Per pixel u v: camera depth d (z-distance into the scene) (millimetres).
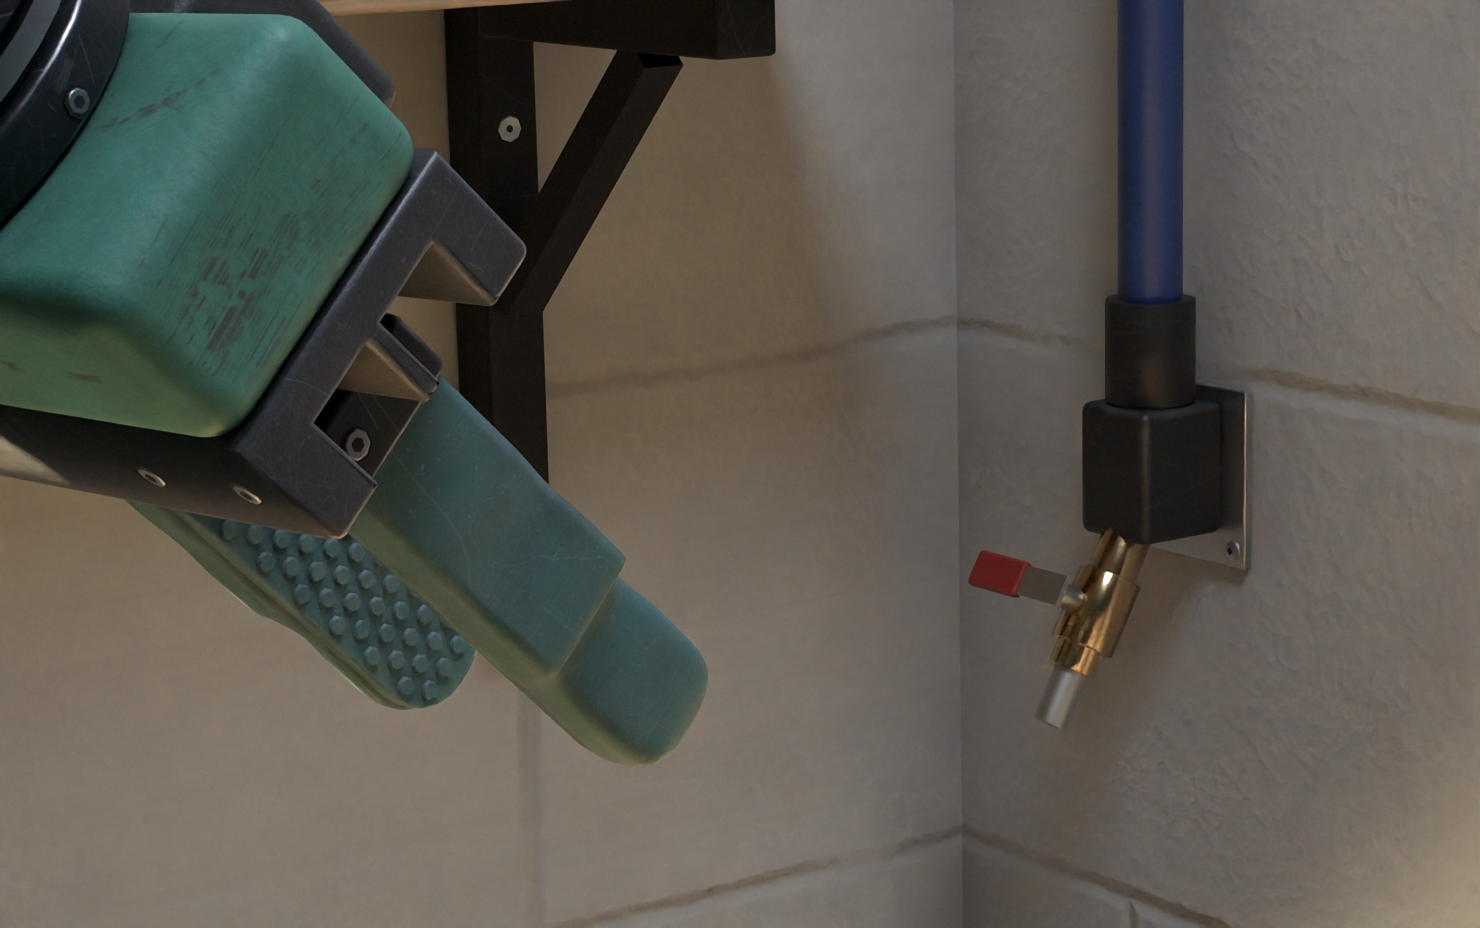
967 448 1477
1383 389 1271
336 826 1337
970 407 1472
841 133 1422
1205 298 1342
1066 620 1331
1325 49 1271
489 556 469
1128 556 1333
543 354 1326
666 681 497
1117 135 1371
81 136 423
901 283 1452
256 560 512
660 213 1378
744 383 1414
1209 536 1353
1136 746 1413
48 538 1250
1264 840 1358
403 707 537
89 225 408
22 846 1263
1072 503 1425
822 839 1474
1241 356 1330
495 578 470
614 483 1385
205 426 414
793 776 1460
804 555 1445
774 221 1410
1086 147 1387
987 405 1462
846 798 1478
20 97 417
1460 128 1222
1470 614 1250
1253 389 1327
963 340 1469
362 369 435
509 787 1380
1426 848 1285
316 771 1328
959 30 1443
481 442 465
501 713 1372
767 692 1445
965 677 1501
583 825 1403
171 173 407
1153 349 1318
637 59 1210
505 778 1378
